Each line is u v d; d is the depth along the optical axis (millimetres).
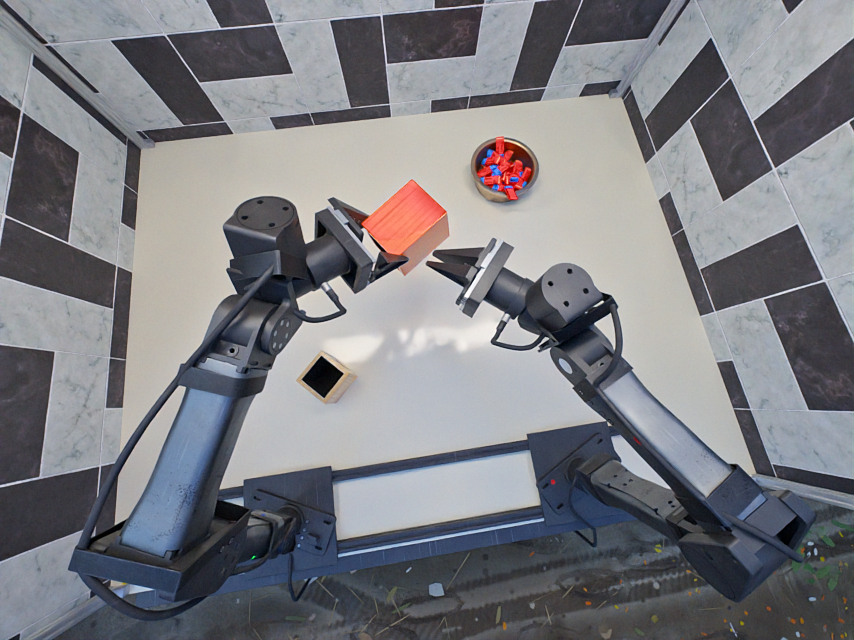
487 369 811
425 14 737
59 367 649
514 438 773
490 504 739
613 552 1403
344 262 435
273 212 342
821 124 566
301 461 753
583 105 1012
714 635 1336
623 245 900
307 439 765
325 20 720
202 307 837
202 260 868
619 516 740
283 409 780
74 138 748
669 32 828
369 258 428
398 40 782
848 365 574
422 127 982
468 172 947
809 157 588
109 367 755
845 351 576
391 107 956
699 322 850
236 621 1321
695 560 372
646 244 901
